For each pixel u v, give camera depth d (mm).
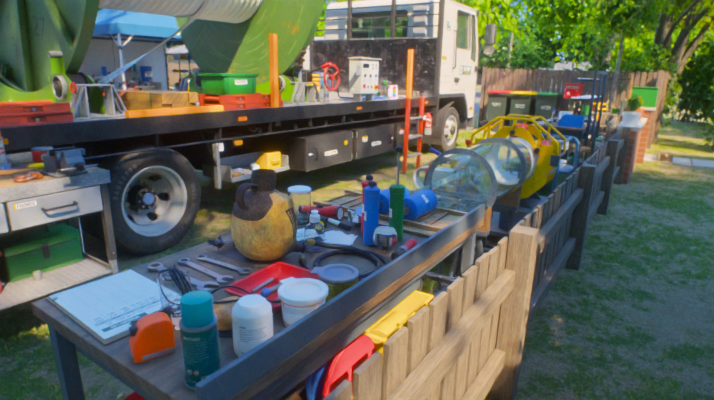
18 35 3462
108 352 908
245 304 893
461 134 10367
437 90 6605
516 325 1761
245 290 1142
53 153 2095
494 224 3777
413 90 6826
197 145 3572
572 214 3093
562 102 10648
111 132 2798
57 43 3142
